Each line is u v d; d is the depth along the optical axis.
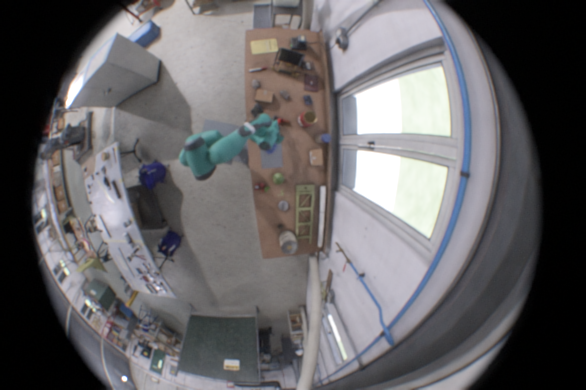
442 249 0.331
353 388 0.255
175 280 2.588
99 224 1.148
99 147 1.267
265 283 2.867
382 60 0.450
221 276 2.662
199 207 2.108
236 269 2.635
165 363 3.269
